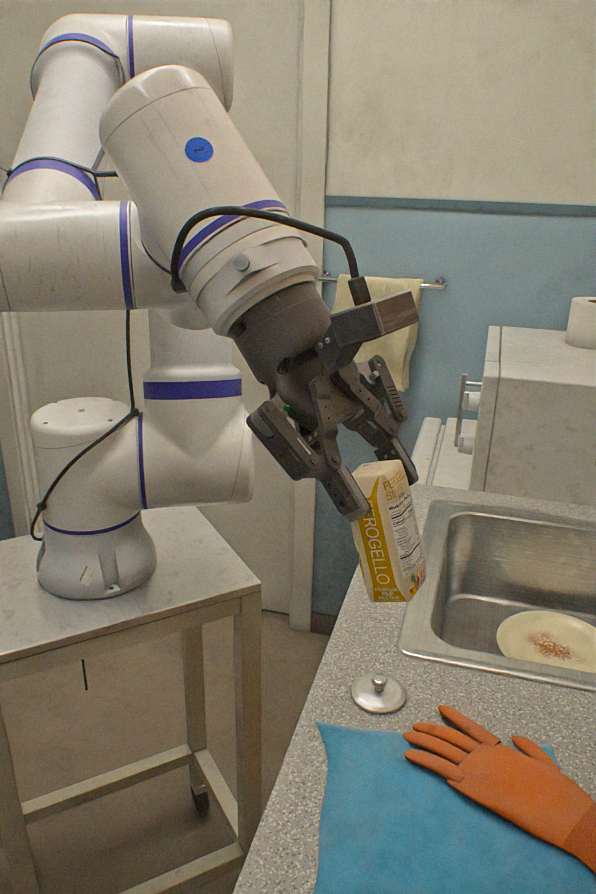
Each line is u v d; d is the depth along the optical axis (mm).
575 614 1284
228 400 1082
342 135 1781
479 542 1300
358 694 838
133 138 510
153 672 2184
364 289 461
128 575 1117
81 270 607
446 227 1793
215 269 499
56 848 1612
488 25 1601
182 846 1626
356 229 1859
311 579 2296
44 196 628
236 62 1841
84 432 1018
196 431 1060
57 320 2290
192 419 1057
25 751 1879
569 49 1574
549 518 1268
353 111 1753
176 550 1246
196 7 1818
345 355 497
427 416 1994
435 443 1757
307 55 1722
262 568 2423
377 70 1703
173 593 1124
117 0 1866
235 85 1864
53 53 915
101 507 1069
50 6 1922
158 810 1717
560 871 632
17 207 606
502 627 1217
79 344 2300
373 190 1810
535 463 1387
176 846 1626
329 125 1781
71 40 915
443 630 1236
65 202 621
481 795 696
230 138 516
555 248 1738
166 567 1194
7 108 2068
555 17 1558
